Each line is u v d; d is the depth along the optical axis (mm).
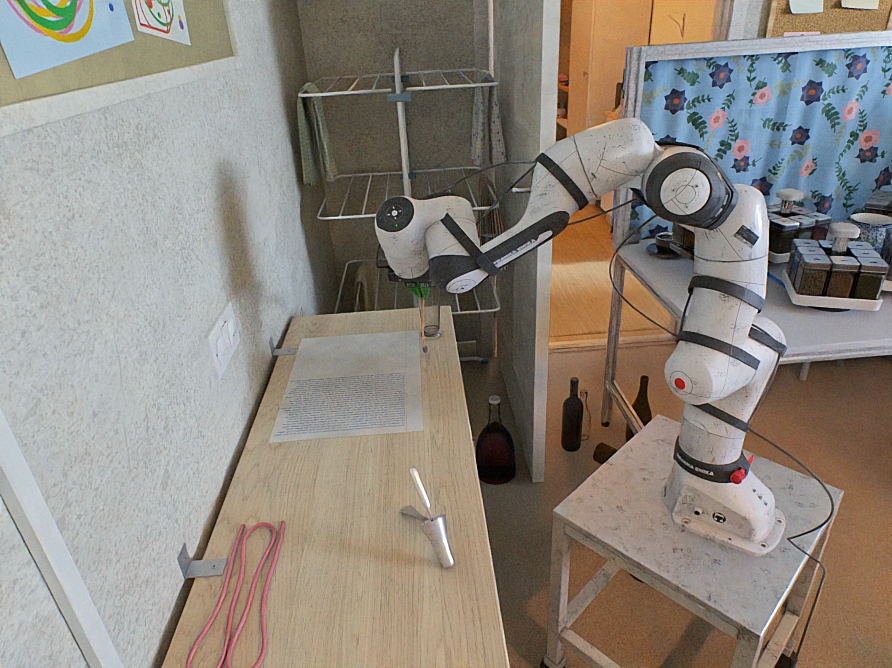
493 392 2586
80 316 656
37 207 596
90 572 641
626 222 1953
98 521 662
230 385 1129
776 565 1059
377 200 2489
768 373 1047
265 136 1539
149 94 822
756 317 1080
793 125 1909
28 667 537
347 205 2491
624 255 1915
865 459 2099
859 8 2255
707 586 1028
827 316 1474
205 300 1032
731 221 922
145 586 756
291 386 1312
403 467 1056
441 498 984
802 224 1698
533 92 1575
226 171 1200
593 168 938
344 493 1006
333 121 2335
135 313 780
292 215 1798
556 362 2781
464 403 1222
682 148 921
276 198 1609
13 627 522
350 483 1027
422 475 1035
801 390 2486
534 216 973
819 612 1588
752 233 922
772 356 1032
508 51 1949
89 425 658
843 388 2484
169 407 861
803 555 1076
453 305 2733
